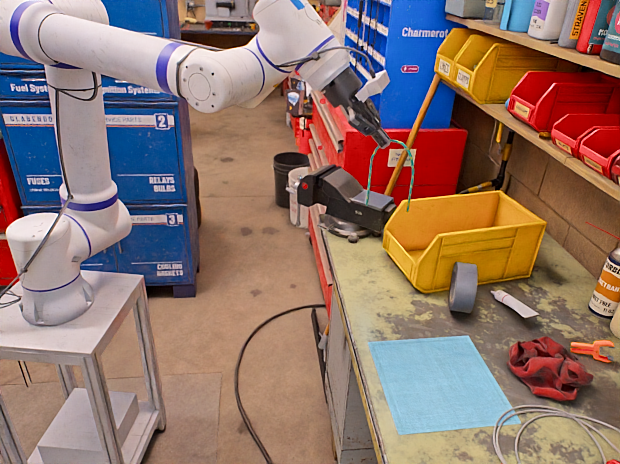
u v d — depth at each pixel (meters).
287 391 2.222
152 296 2.784
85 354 1.339
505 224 1.486
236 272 3.025
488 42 1.557
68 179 1.397
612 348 1.163
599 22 1.026
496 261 1.351
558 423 0.967
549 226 1.674
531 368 1.035
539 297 1.328
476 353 1.127
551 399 1.019
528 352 1.071
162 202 2.471
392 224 1.428
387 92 1.899
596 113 1.254
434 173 2.042
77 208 1.424
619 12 0.952
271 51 0.948
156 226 2.533
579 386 1.030
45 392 2.164
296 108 3.043
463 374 1.068
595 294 1.258
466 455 0.895
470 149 2.263
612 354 1.145
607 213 1.402
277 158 3.817
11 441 1.574
